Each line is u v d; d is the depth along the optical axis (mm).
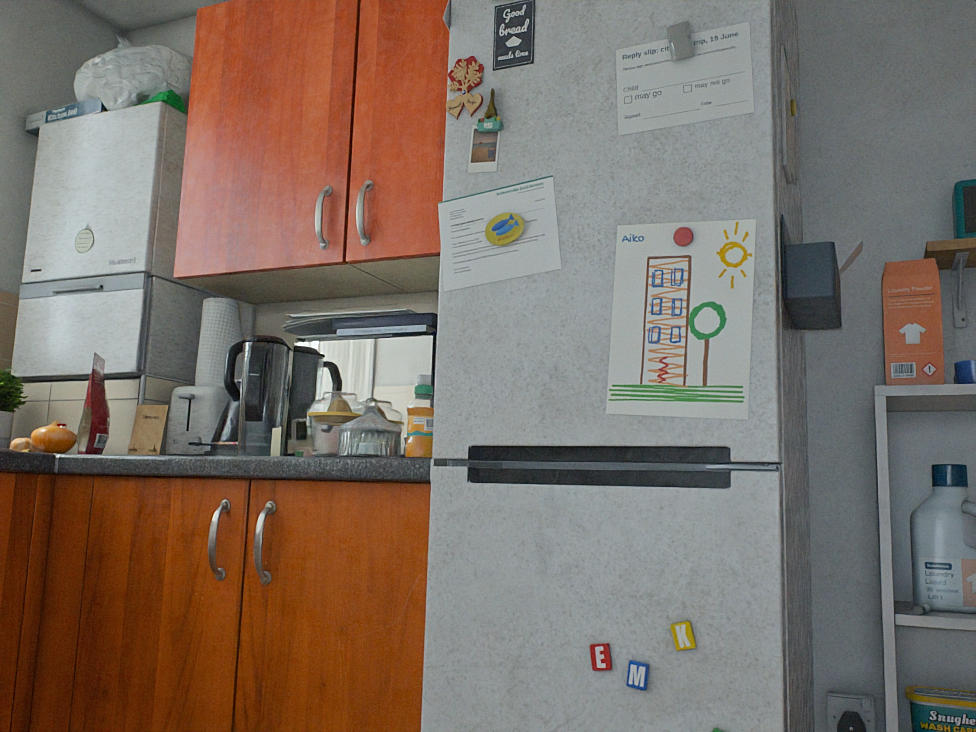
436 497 1441
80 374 2228
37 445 1901
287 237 2055
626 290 1366
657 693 1256
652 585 1282
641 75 1411
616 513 1319
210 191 2172
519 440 1399
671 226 1353
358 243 1973
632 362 1344
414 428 1574
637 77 1413
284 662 1582
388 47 2023
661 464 1362
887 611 1481
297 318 1954
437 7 1986
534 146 1468
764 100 1326
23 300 2350
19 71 2493
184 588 1696
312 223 2033
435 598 1414
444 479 1440
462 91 1529
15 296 2449
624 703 1272
